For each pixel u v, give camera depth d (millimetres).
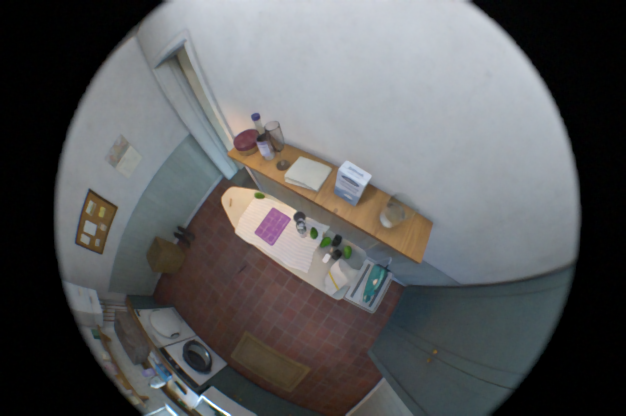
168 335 987
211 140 1605
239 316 1631
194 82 889
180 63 604
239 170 2370
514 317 230
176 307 1580
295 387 1273
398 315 1429
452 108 211
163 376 444
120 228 891
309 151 672
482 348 315
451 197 410
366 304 950
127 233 1009
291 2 126
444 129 267
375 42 182
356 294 976
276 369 1374
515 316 227
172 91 770
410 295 1469
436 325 824
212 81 494
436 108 240
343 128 464
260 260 1892
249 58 334
